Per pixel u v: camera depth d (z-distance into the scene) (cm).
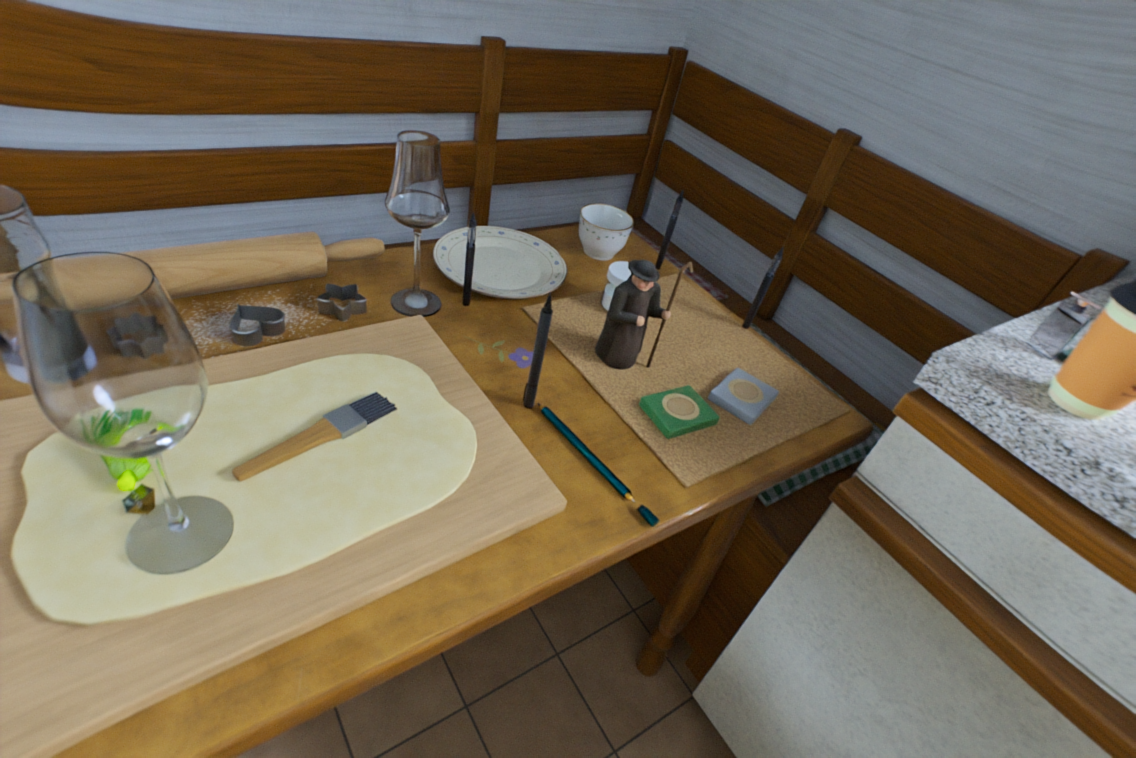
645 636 130.9
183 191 108.9
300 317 72.7
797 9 125.7
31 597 42.8
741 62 139.4
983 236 104.4
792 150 129.7
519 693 117.6
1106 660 57.2
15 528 46.6
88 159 99.2
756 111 134.6
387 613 48.2
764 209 138.8
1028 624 61.4
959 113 106.5
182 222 115.8
